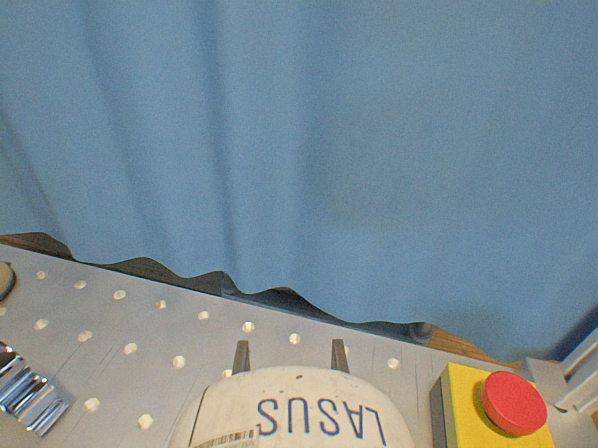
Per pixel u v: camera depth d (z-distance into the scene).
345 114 0.246
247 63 0.244
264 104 0.267
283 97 0.269
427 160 0.258
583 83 0.209
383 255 0.314
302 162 0.298
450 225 0.292
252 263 0.366
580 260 0.261
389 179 0.265
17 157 0.362
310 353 0.341
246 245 0.349
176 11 0.249
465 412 0.253
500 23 0.202
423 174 0.265
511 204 0.268
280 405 0.091
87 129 0.323
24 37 0.271
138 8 0.242
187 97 0.288
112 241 0.401
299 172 0.306
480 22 0.203
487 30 0.205
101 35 0.262
